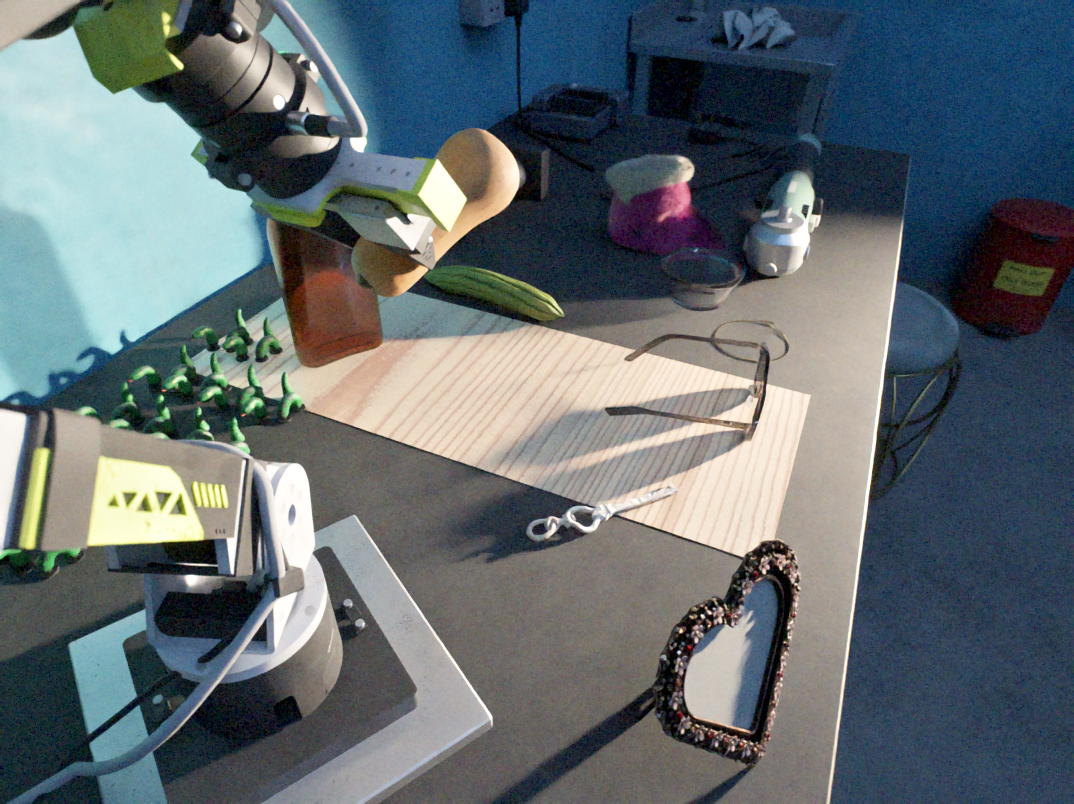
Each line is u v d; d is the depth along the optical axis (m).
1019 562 1.701
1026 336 2.483
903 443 2.032
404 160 0.362
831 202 1.111
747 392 0.725
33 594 0.523
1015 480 1.920
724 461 0.644
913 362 1.573
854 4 2.395
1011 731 1.376
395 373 0.742
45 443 0.202
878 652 1.507
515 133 1.349
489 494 0.609
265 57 0.335
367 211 0.376
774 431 0.677
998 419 2.123
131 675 0.443
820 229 1.033
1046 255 2.297
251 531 0.346
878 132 2.579
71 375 0.731
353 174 0.373
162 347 0.775
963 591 1.633
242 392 0.680
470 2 1.178
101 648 0.474
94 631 0.500
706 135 1.300
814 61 1.823
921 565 1.690
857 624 1.560
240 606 0.379
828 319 0.839
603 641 0.499
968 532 1.773
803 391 0.728
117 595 0.523
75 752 0.407
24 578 0.534
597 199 1.108
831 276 0.922
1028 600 1.615
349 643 0.463
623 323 0.826
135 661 0.451
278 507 0.371
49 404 0.696
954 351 1.778
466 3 1.181
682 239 0.934
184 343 0.782
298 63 0.365
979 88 2.381
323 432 0.669
